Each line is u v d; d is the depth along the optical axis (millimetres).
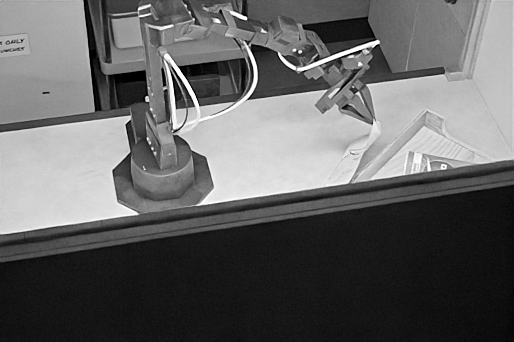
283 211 1066
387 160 2204
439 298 1225
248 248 1081
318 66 2100
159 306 1119
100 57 2975
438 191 1092
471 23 2391
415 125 2239
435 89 2470
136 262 1058
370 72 3691
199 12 1961
